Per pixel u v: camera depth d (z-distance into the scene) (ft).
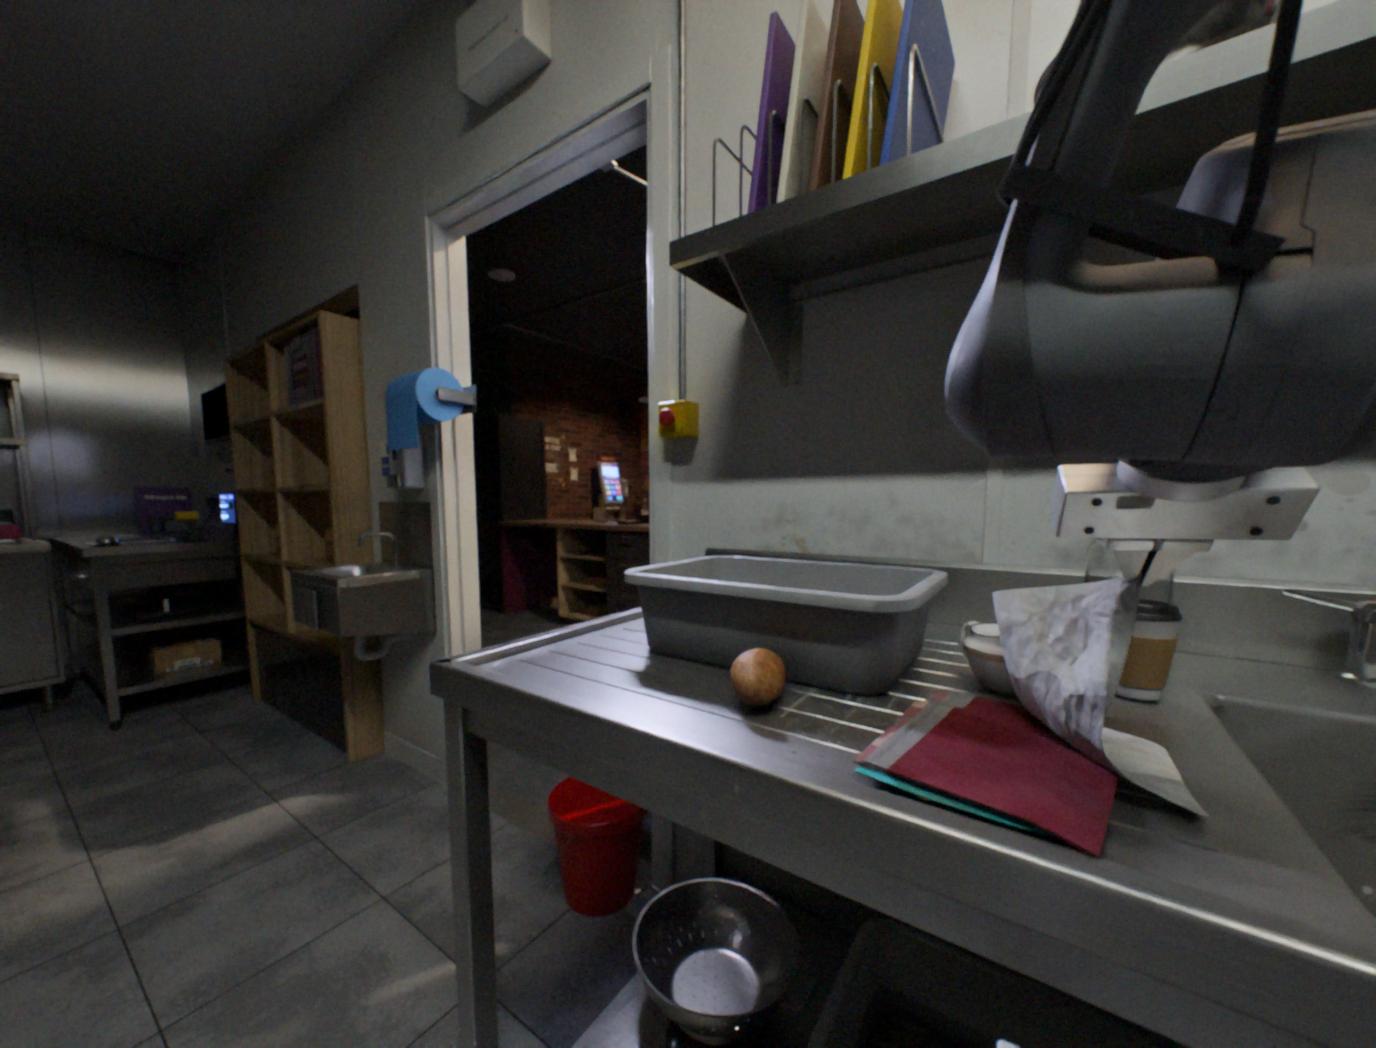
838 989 2.479
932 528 3.130
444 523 6.197
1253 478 1.144
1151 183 2.371
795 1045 2.853
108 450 10.991
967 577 2.980
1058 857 1.001
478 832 2.297
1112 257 2.563
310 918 4.551
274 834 5.703
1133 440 0.841
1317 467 2.236
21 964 4.105
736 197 3.693
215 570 9.324
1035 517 2.829
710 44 3.714
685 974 3.214
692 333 3.994
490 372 18.286
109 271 10.863
